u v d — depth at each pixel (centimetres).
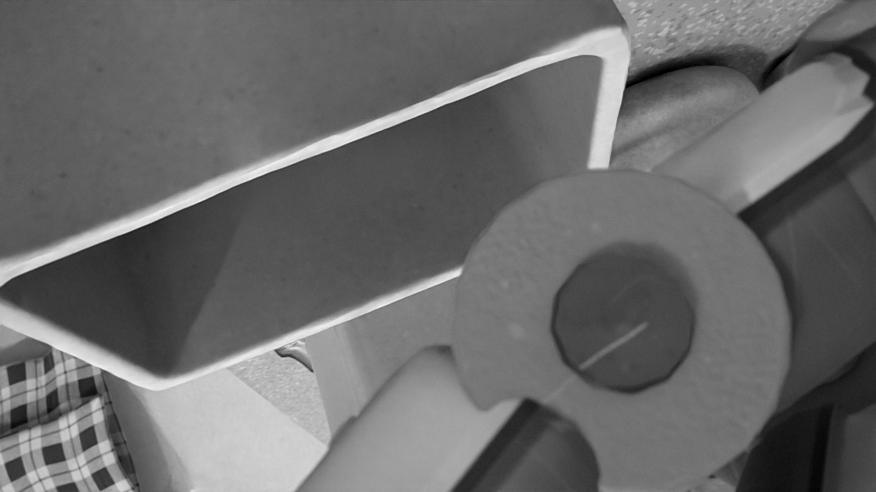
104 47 15.0
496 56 14.5
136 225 14.4
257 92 14.6
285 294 22.4
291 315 22.3
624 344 5.1
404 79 14.5
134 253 22.3
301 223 22.7
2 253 14.2
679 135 43.4
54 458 121.6
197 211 22.8
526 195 5.3
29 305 16.1
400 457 5.0
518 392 5.0
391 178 22.8
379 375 33.2
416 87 14.5
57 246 14.2
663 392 5.0
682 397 5.0
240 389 131.2
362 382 33.2
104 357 19.0
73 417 122.1
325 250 22.6
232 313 22.4
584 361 5.0
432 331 33.9
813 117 5.6
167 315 22.4
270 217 22.7
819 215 5.3
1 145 14.7
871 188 5.4
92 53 15.0
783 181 5.4
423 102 14.4
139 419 130.7
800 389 5.6
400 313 34.0
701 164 5.6
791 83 5.8
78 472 121.4
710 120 43.7
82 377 127.4
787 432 6.5
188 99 14.7
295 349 58.8
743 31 44.8
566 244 5.2
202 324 22.4
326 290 22.4
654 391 5.0
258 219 22.7
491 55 14.5
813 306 5.3
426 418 5.1
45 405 126.8
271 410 130.5
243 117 14.6
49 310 16.9
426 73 14.5
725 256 5.2
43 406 126.7
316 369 40.2
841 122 5.5
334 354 35.2
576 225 5.3
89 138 14.6
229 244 22.7
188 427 130.4
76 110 14.8
